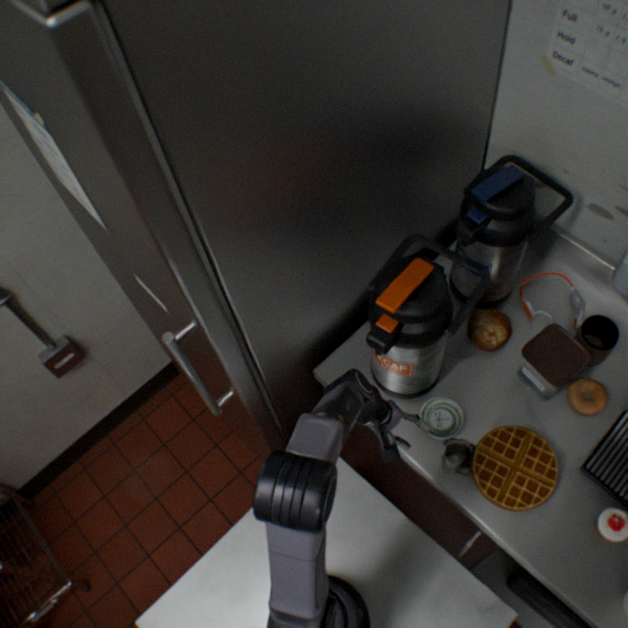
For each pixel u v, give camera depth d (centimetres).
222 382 125.4
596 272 129.5
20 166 130.0
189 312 92.7
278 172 83.5
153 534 199.3
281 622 75.7
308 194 92.3
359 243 115.2
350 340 132.2
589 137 109.1
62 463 211.9
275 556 65.5
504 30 107.3
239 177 78.1
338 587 100.7
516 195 106.6
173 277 82.3
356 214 107.3
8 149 125.0
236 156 75.2
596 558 102.0
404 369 110.6
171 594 118.6
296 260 102.0
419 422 98.4
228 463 211.4
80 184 94.8
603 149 108.3
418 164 112.9
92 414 208.5
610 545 102.9
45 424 192.1
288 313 111.7
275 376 124.6
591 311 130.4
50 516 205.2
